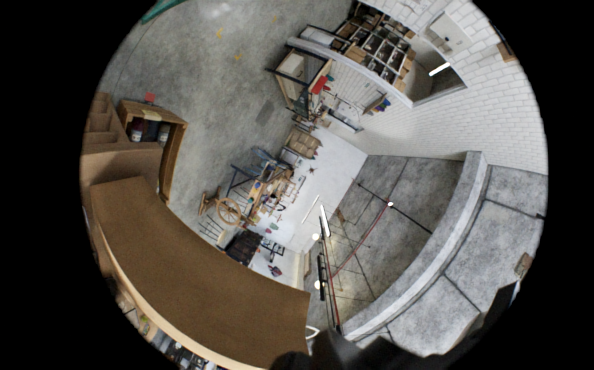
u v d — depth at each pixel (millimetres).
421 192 2479
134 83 219
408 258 1943
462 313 442
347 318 2085
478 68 360
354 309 2154
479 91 525
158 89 442
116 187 56
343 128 4752
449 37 338
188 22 271
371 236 3359
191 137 1072
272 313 99
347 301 2513
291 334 82
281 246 6845
